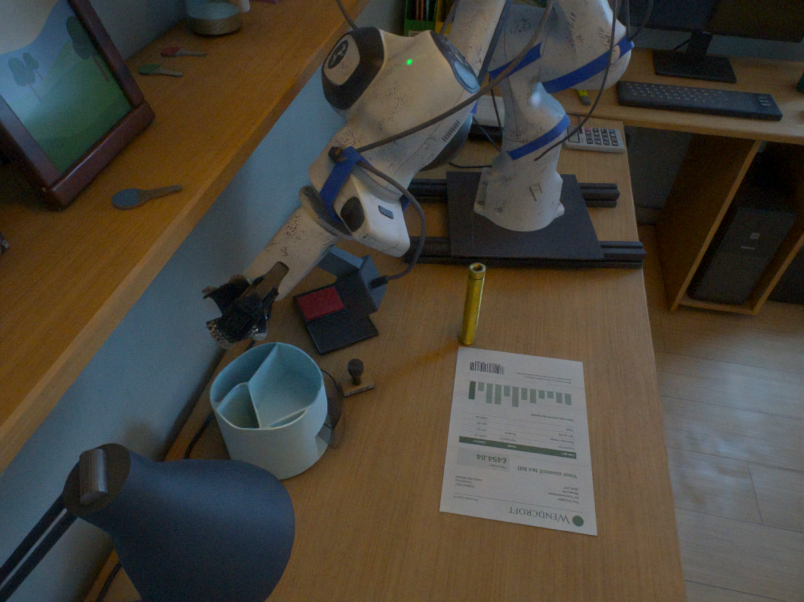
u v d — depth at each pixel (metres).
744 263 1.878
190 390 0.899
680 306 2.104
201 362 0.921
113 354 0.694
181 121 0.533
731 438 1.707
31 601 0.622
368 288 0.582
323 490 0.782
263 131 0.549
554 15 0.897
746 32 1.710
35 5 0.420
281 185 1.137
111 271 0.384
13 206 0.434
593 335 0.997
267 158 1.050
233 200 0.942
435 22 1.800
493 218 1.144
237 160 0.505
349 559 0.718
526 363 0.948
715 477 1.615
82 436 0.661
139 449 0.783
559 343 0.982
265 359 0.780
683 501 1.562
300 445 0.752
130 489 0.362
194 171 0.473
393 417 0.869
